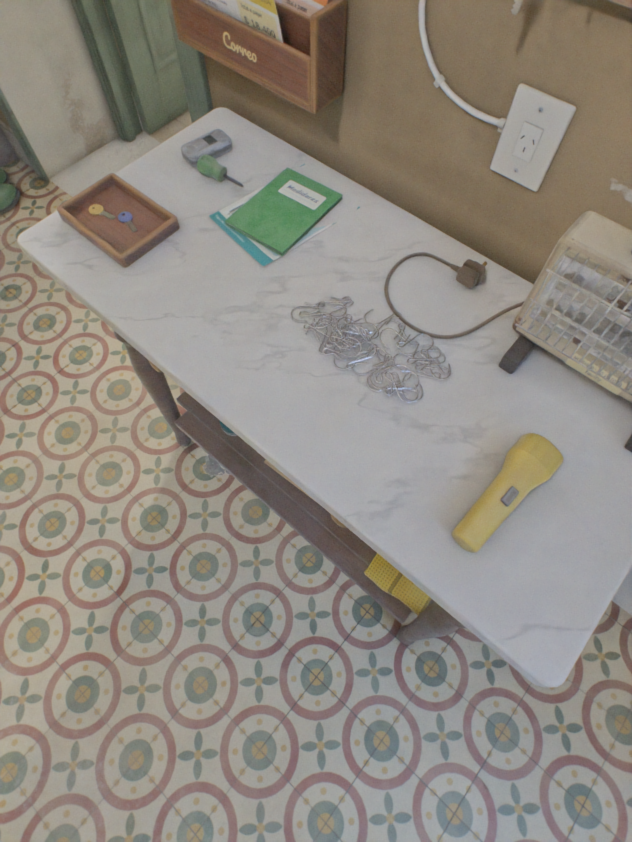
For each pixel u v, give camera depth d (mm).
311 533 1228
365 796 1156
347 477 658
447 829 1130
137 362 1129
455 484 653
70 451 1544
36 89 1870
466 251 836
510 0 583
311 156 967
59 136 2030
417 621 1035
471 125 712
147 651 1292
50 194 2058
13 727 1219
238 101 1000
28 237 853
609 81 571
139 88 2054
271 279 810
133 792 1161
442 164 786
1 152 2099
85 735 1211
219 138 932
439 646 1296
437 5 637
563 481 655
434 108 732
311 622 1323
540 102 625
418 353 745
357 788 1162
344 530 1231
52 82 1897
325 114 875
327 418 697
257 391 717
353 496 647
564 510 637
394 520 632
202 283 806
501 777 1172
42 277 1859
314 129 915
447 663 1278
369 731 1212
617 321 578
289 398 711
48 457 1535
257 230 841
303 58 735
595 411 701
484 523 591
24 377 1664
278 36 748
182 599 1349
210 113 1005
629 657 1284
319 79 753
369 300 790
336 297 793
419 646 1296
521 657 562
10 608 1340
